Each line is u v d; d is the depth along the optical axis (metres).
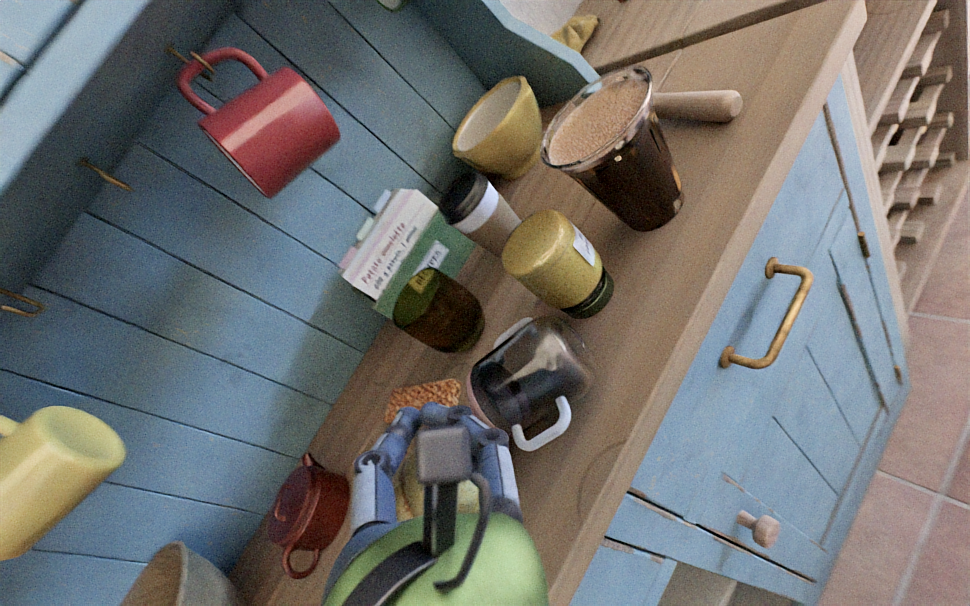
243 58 0.360
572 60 0.546
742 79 0.396
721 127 0.385
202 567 0.485
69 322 0.465
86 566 0.520
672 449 0.377
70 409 0.368
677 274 0.341
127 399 0.508
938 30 0.717
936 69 0.778
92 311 0.474
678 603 0.647
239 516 0.608
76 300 0.465
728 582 0.618
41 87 0.243
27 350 0.452
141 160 0.470
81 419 0.372
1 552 0.322
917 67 0.692
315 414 0.639
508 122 0.521
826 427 0.625
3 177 0.242
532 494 0.334
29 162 0.255
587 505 0.299
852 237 0.510
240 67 0.501
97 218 0.461
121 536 0.534
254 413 0.591
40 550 0.494
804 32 0.373
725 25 0.458
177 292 0.513
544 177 0.554
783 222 0.404
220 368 0.556
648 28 0.557
